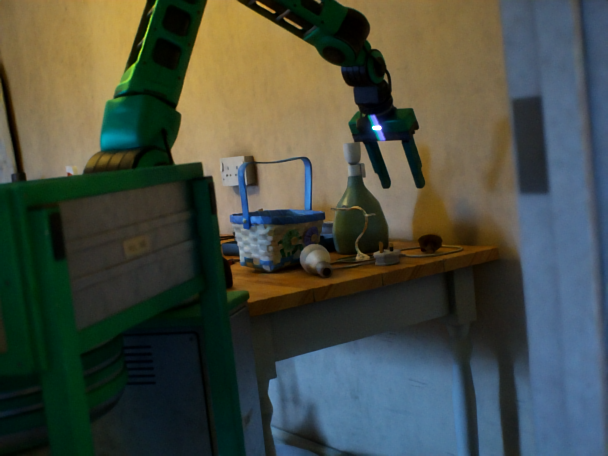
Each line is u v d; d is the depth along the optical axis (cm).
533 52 60.8
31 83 421.1
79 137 378.6
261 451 142.9
